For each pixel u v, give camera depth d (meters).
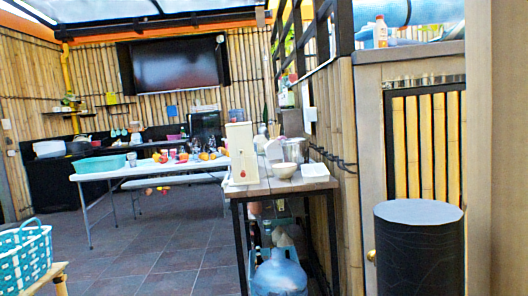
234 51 5.834
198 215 3.886
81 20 5.534
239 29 5.748
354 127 1.237
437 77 1.216
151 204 4.603
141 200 4.890
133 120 5.993
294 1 2.229
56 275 1.895
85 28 5.496
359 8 1.831
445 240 0.098
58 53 5.682
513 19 0.092
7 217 4.351
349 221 1.322
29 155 4.627
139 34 5.682
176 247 3.001
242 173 1.370
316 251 2.356
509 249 0.103
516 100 0.095
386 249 0.107
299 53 2.323
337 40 1.238
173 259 2.755
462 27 1.238
